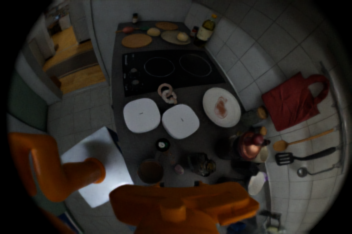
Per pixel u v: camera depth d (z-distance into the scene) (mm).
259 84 425
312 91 196
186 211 64
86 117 1035
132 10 506
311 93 192
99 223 506
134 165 306
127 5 437
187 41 634
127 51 471
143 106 349
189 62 544
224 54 557
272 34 259
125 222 71
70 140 850
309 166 204
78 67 1193
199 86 503
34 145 56
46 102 730
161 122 388
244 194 98
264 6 195
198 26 650
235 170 391
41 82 444
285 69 281
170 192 131
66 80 1052
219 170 377
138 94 399
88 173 220
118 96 375
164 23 682
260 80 413
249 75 460
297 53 202
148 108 351
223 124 450
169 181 317
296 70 237
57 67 1015
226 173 380
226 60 562
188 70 516
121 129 337
